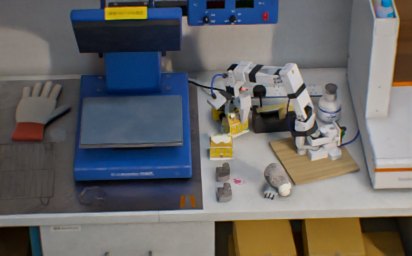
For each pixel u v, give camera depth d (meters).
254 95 3.180
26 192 2.917
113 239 2.912
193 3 3.014
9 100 3.230
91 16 2.780
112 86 3.149
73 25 2.779
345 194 2.903
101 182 2.945
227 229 3.457
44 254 2.936
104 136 2.909
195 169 2.984
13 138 3.083
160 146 2.980
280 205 2.872
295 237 3.280
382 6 2.806
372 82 2.916
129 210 2.860
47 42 3.269
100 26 2.780
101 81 3.213
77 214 2.851
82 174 2.920
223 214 2.857
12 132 3.114
